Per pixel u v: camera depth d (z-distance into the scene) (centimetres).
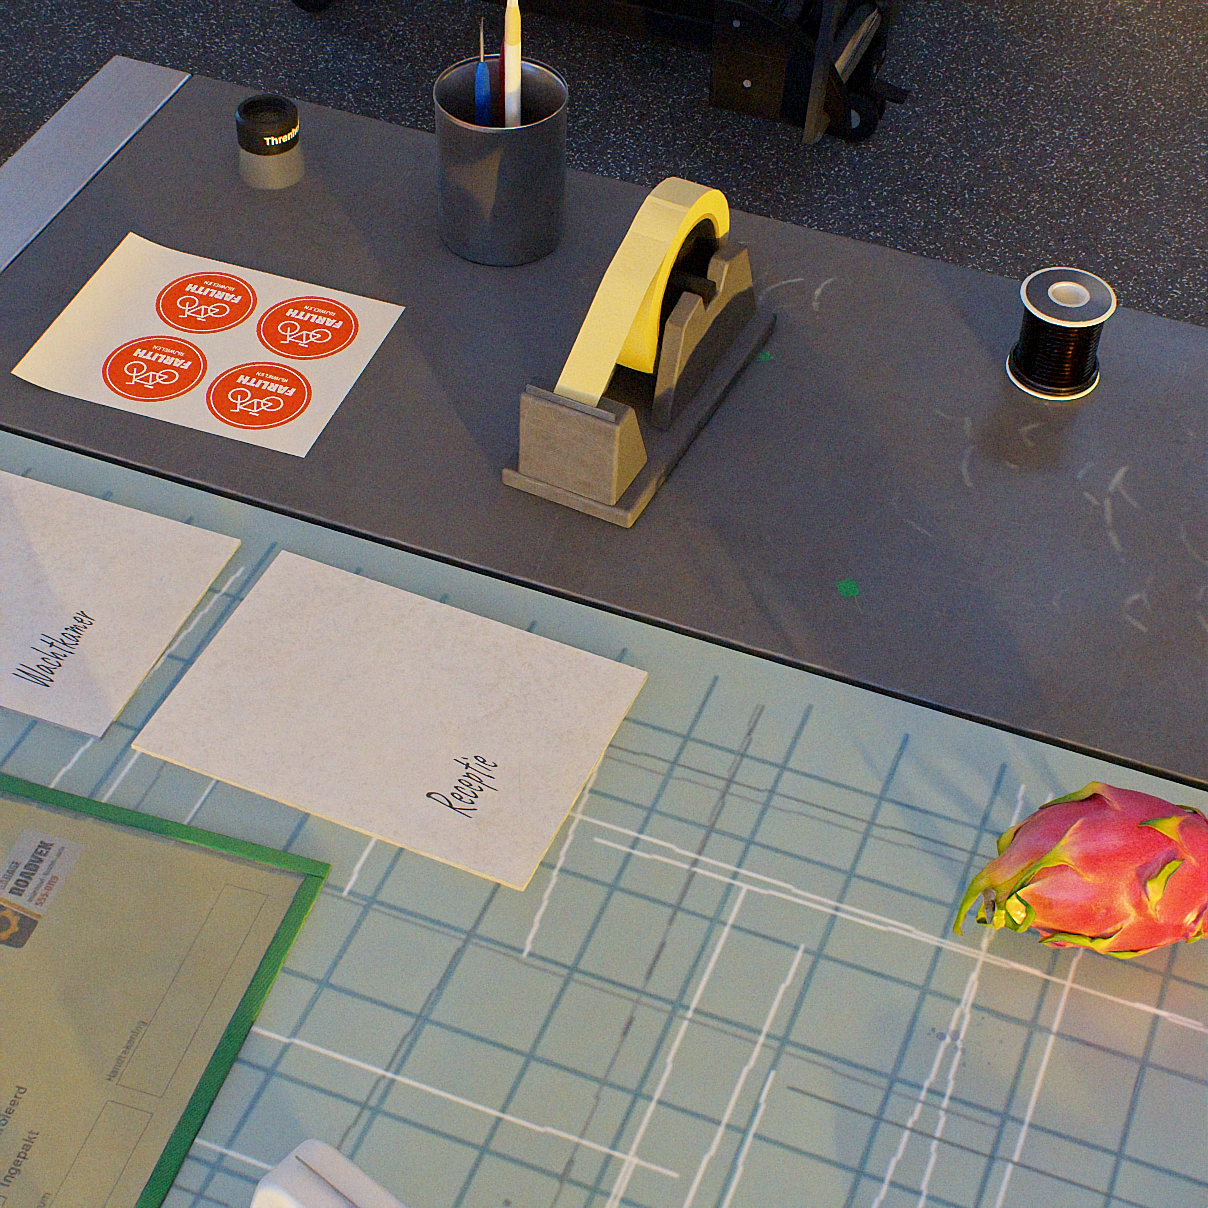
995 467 126.9
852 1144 96.4
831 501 124.6
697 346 126.1
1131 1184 95.4
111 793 108.7
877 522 123.5
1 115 307.1
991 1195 94.9
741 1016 100.8
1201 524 124.1
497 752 110.8
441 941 103.2
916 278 138.9
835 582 120.2
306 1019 100.0
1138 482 126.4
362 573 119.7
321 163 145.7
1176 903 98.7
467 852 106.4
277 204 142.5
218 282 136.6
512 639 116.2
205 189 143.4
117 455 125.7
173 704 112.4
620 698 113.5
